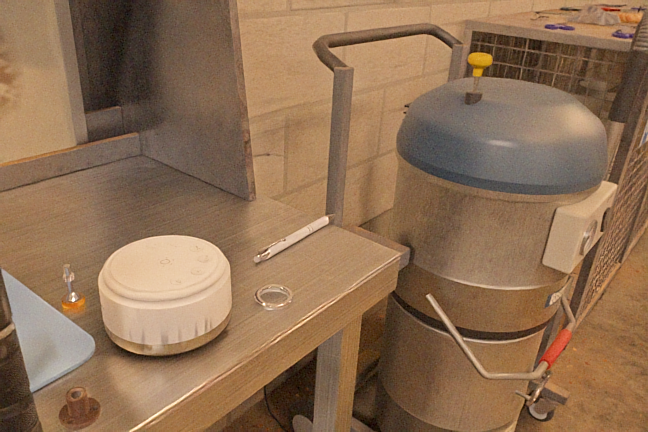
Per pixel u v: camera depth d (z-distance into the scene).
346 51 1.356
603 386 1.707
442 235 1.059
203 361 0.406
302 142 1.340
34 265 0.512
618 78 3.789
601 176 1.014
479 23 1.689
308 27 1.222
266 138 1.235
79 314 0.449
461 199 1.009
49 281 0.489
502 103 0.987
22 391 0.304
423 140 1.034
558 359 1.813
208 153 0.684
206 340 0.412
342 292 0.498
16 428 0.307
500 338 1.121
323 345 0.624
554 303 1.139
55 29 0.659
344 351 0.611
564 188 0.963
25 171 0.666
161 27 0.664
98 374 0.389
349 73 1.029
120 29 0.722
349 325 0.600
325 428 0.673
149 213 0.620
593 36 1.499
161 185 0.692
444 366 1.191
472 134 0.966
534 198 0.963
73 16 0.769
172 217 0.614
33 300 0.455
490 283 1.058
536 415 1.553
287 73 1.218
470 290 1.075
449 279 1.081
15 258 0.521
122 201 0.645
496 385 1.200
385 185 1.733
